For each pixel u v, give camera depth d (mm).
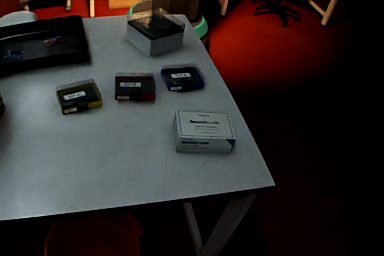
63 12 2571
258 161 764
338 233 1521
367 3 3561
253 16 2798
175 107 846
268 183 729
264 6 2756
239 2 2963
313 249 1463
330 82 2294
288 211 1579
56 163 717
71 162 722
